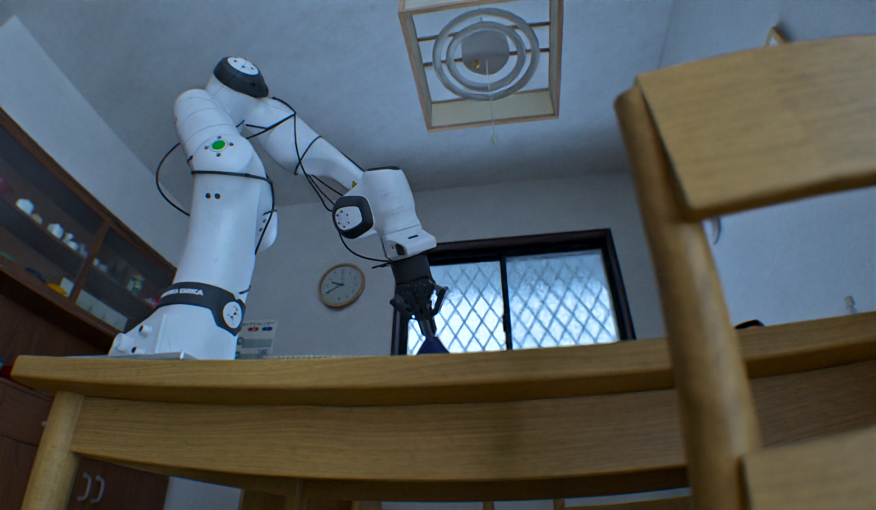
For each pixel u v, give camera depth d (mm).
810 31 920
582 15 1792
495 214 2595
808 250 1053
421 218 2667
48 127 1865
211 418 417
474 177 2686
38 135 1807
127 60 1923
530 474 347
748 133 181
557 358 339
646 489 856
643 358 327
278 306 2484
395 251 833
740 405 149
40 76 1804
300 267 2612
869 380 327
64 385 419
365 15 1808
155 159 2519
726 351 159
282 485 898
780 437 322
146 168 2577
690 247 179
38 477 384
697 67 212
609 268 2360
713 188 175
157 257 2309
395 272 864
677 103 205
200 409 424
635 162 210
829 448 127
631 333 2061
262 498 1754
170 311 542
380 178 830
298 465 380
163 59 1938
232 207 632
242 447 396
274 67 2017
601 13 1779
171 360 393
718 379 155
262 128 910
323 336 2332
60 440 413
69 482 407
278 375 368
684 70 214
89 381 395
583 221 2468
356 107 2234
